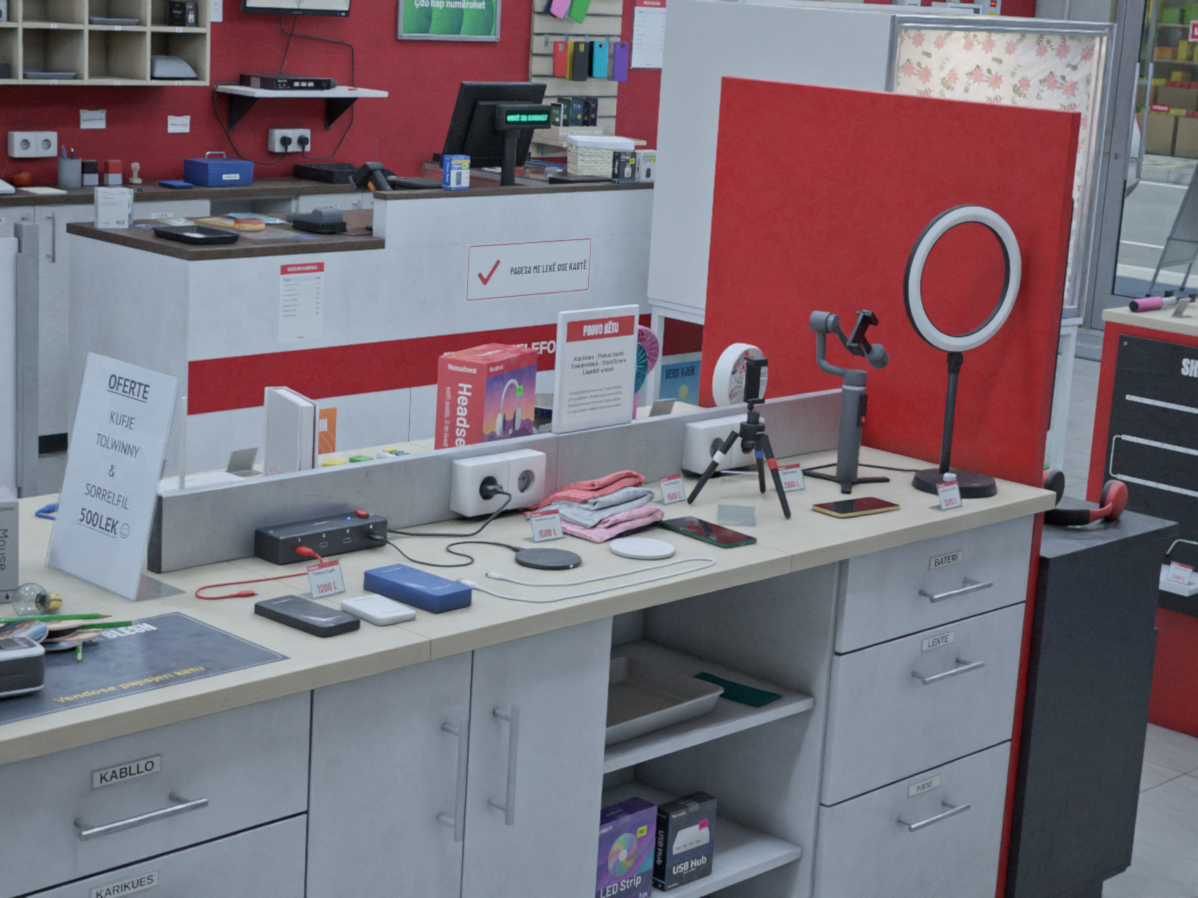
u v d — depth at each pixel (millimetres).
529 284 6764
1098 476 5462
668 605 3752
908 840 3760
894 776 3691
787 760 3603
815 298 4179
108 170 7651
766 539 3407
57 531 3021
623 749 3256
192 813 2611
